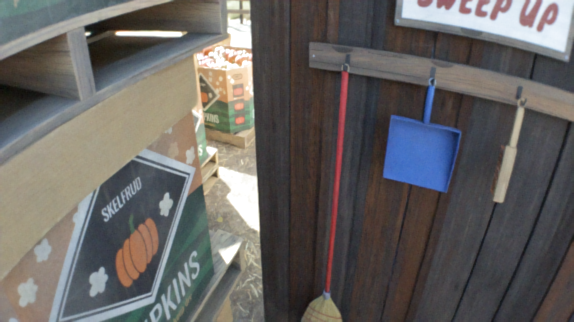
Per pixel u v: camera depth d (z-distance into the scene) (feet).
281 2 3.780
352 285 5.126
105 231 2.030
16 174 1.310
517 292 3.935
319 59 3.756
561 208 3.242
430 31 3.220
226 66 13.041
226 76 12.018
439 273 4.384
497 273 3.978
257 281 7.788
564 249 3.394
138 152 2.185
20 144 1.343
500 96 3.045
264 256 5.772
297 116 4.333
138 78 2.071
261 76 4.313
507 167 3.073
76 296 1.815
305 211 4.944
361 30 3.532
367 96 3.785
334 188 4.215
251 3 3.940
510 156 3.029
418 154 3.594
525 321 4.045
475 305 4.332
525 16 2.637
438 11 3.010
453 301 4.471
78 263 1.821
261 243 5.662
